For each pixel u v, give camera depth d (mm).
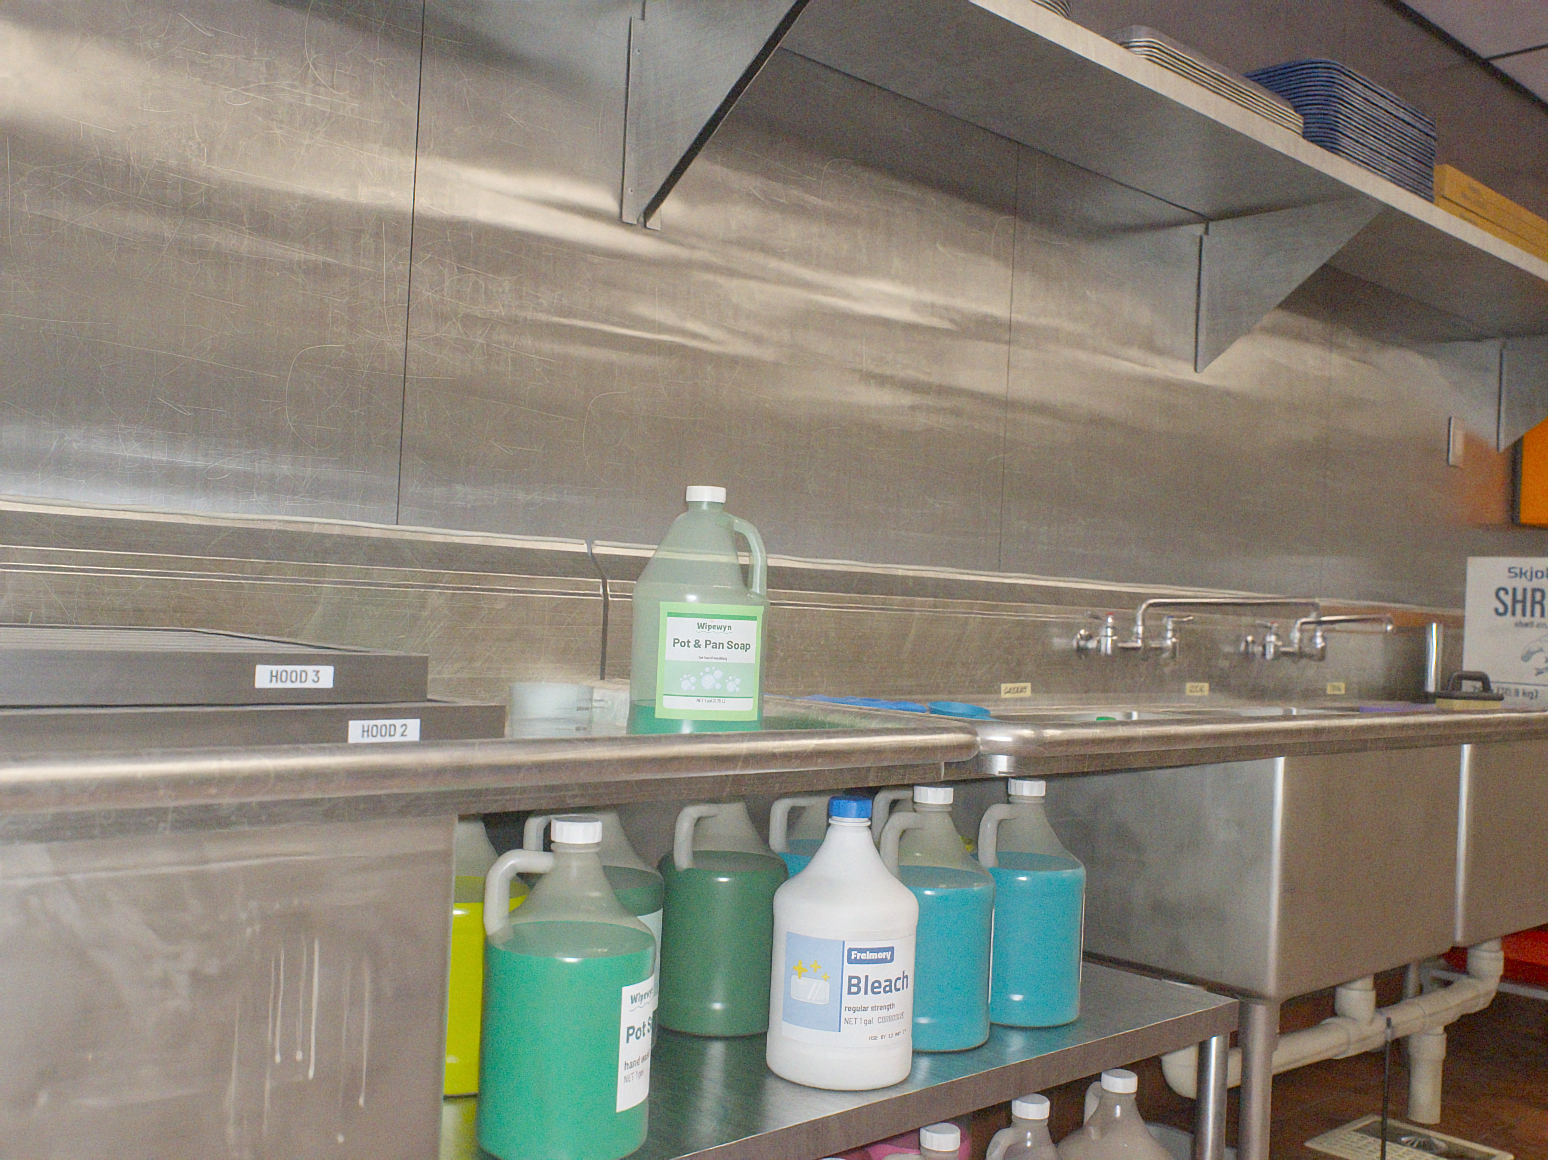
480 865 2008
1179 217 3131
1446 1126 3186
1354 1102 3318
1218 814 2083
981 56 2341
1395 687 3753
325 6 1829
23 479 1608
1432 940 2342
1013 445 2769
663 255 2197
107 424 1666
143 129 1685
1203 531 3223
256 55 1772
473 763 1117
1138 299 3035
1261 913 2030
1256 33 3325
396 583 1860
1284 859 2020
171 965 997
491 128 1993
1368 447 3737
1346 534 3669
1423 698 3742
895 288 2540
